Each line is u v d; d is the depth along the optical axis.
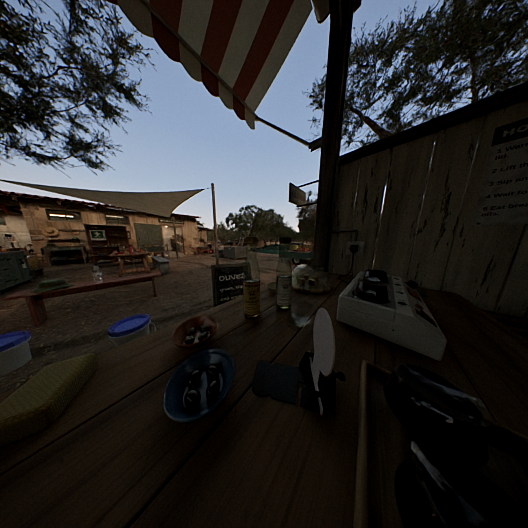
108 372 0.206
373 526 0.093
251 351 0.245
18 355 1.098
